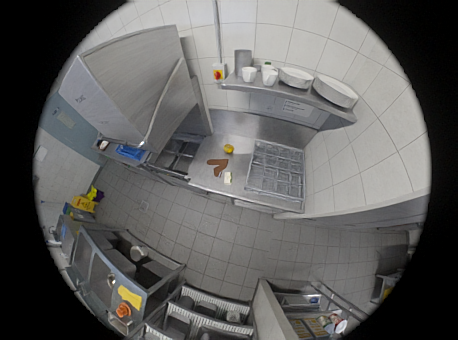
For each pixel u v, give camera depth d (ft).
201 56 1.742
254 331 1.672
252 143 3.572
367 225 2.522
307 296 2.696
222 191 2.800
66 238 1.805
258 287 3.433
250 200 2.672
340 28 0.600
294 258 4.153
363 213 1.437
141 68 0.957
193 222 5.128
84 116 1.179
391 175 0.647
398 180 0.548
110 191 5.912
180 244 4.638
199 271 4.077
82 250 2.040
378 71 0.618
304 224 4.839
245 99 2.549
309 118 2.421
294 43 1.150
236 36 1.294
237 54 1.335
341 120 1.674
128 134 1.467
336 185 1.663
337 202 1.537
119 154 3.693
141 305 1.429
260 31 1.134
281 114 2.630
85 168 5.303
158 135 1.734
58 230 1.933
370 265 3.057
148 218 5.181
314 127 2.592
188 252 4.476
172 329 1.624
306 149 3.205
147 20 0.915
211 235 4.846
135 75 0.932
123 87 0.863
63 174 3.520
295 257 4.169
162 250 4.461
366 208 1.036
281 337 0.961
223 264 4.235
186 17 0.993
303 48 1.167
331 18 0.541
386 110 0.671
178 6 0.781
